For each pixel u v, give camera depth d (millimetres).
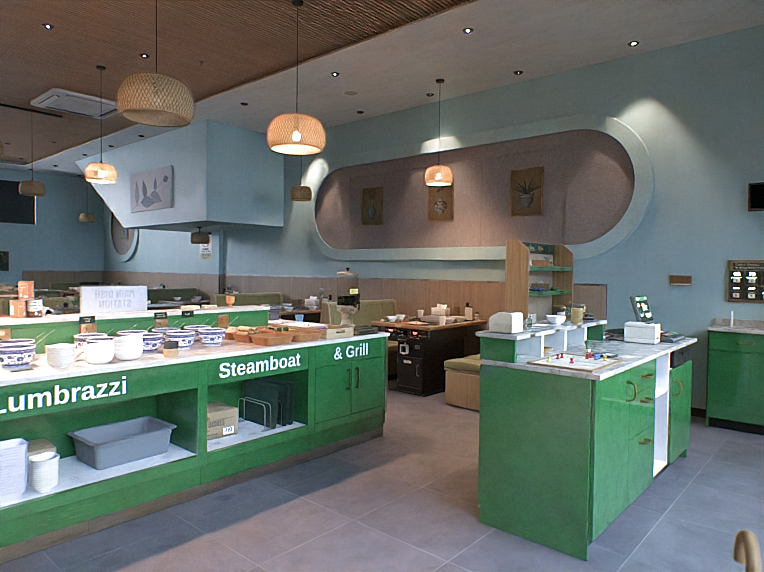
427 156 6978
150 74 3415
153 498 2922
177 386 2984
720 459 3869
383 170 7474
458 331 6089
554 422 2578
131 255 12528
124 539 2634
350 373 3946
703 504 3113
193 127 8108
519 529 2705
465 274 6647
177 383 2983
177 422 3251
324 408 3813
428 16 4628
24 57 5789
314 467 3617
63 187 12940
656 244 5223
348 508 3005
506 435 2746
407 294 7224
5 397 2382
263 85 6363
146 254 11986
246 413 3834
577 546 2512
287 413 3659
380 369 4249
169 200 8552
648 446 3109
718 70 4866
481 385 2841
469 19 4625
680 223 5084
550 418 2590
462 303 6657
